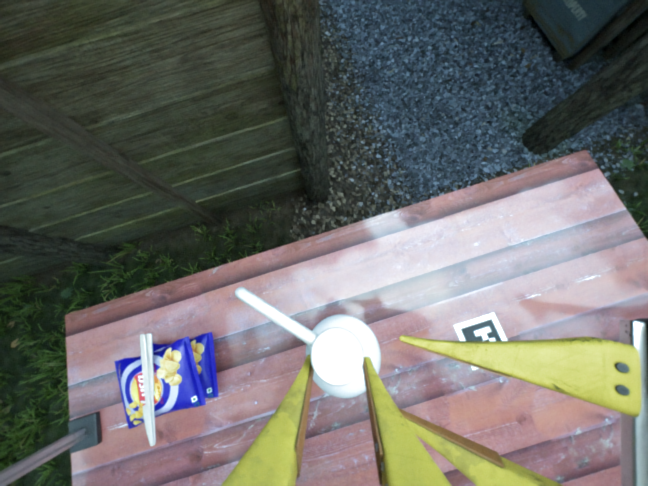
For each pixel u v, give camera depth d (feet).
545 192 1.706
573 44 4.203
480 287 1.595
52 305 4.209
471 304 1.575
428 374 1.501
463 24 4.926
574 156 1.750
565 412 1.403
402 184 4.223
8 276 4.067
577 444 1.365
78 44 1.422
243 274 1.736
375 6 5.214
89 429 1.541
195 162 2.716
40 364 3.929
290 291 1.683
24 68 1.454
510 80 4.579
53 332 4.010
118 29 1.420
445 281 1.620
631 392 0.362
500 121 4.372
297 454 0.305
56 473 3.596
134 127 2.059
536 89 4.457
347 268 1.690
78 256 3.641
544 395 1.430
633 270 1.548
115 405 1.599
